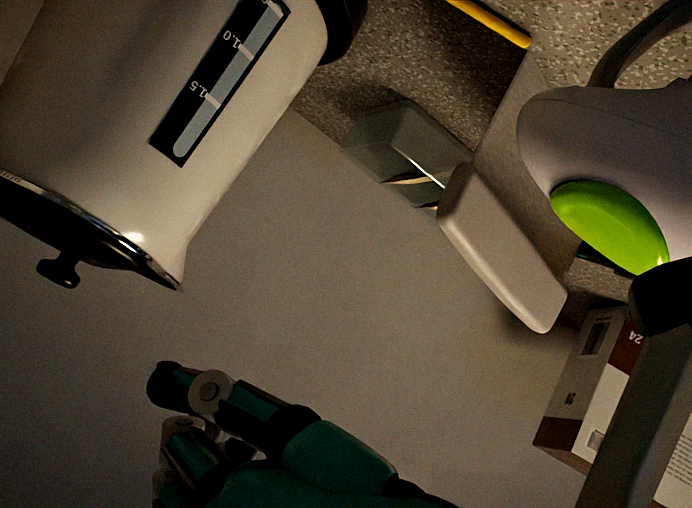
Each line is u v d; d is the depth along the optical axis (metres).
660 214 0.329
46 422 0.638
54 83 0.433
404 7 0.508
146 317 0.675
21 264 0.627
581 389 0.768
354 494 0.168
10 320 0.624
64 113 0.428
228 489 0.175
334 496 0.167
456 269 0.842
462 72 0.543
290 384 0.744
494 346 0.869
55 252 0.639
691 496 0.758
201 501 0.179
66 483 0.646
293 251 0.744
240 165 0.501
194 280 0.696
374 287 0.790
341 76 0.630
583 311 0.852
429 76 0.568
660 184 0.326
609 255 0.363
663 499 0.750
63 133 0.426
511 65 0.510
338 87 0.649
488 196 0.473
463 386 0.848
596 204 0.341
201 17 0.444
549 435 0.776
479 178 0.465
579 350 0.810
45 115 0.429
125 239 0.440
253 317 0.724
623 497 0.142
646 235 0.334
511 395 0.882
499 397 0.873
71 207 0.423
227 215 0.711
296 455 0.176
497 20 0.470
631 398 0.141
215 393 0.193
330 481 0.170
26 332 0.629
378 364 0.793
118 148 0.431
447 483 0.838
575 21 0.447
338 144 0.755
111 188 0.431
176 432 0.202
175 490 0.204
